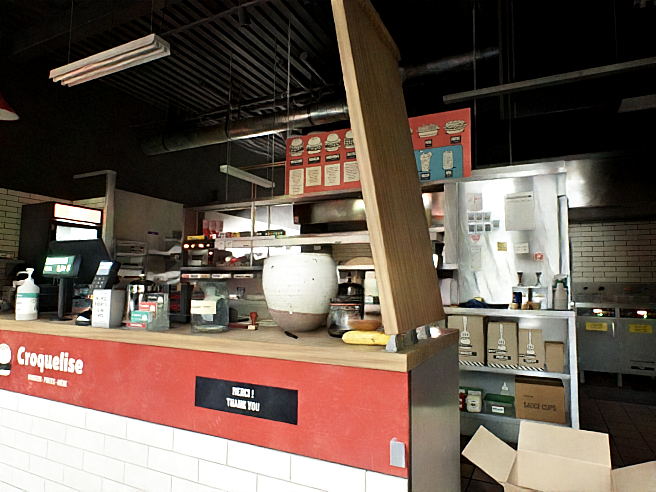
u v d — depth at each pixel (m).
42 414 1.518
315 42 4.988
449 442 1.313
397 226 1.045
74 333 1.461
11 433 1.593
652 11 3.898
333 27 4.693
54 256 1.686
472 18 4.536
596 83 3.650
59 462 1.462
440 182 3.600
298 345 1.062
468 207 3.485
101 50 5.290
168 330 1.347
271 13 4.527
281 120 5.397
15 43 4.994
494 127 6.143
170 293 1.657
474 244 3.441
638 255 5.250
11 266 4.838
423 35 4.890
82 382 1.430
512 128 4.180
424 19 4.546
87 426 1.404
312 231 6.575
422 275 1.167
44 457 1.492
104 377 1.382
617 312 4.629
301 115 5.261
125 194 6.308
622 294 5.147
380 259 0.923
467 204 3.491
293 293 1.289
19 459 1.556
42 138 5.276
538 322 3.179
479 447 1.488
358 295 1.518
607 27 3.648
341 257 7.073
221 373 1.170
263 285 1.362
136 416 1.303
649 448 2.834
